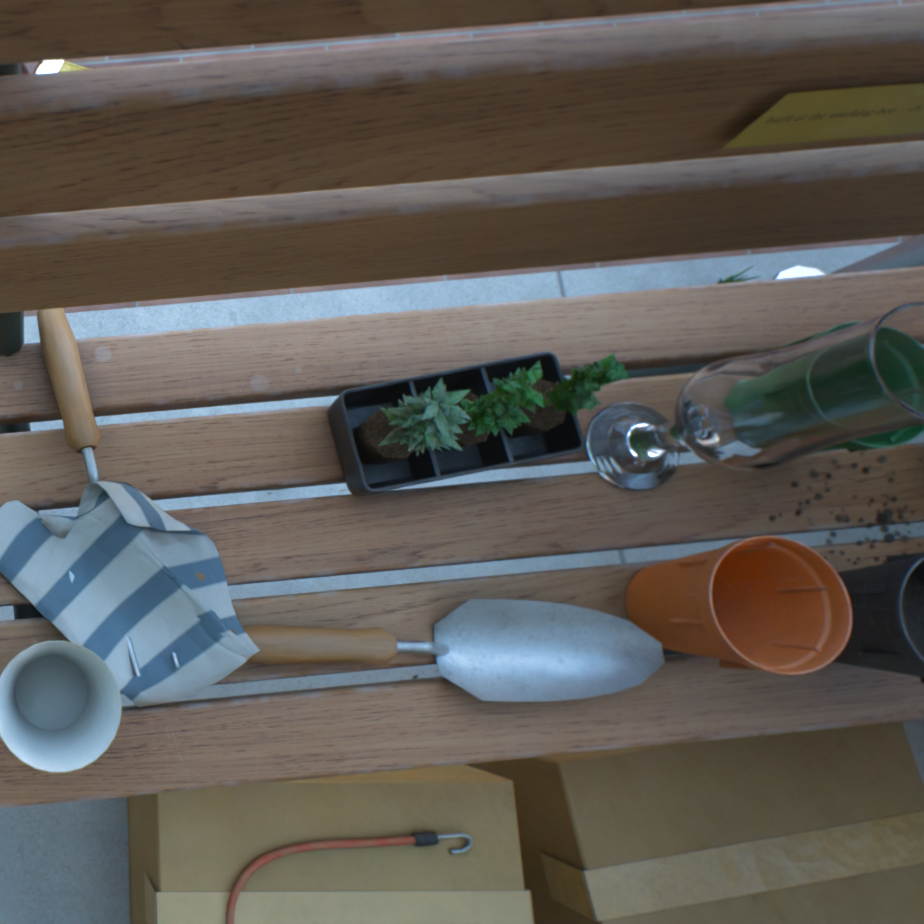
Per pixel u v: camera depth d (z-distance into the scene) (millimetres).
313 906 750
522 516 574
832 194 445
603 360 484
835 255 1104
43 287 464
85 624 536
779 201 447
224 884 754
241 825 763
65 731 532
